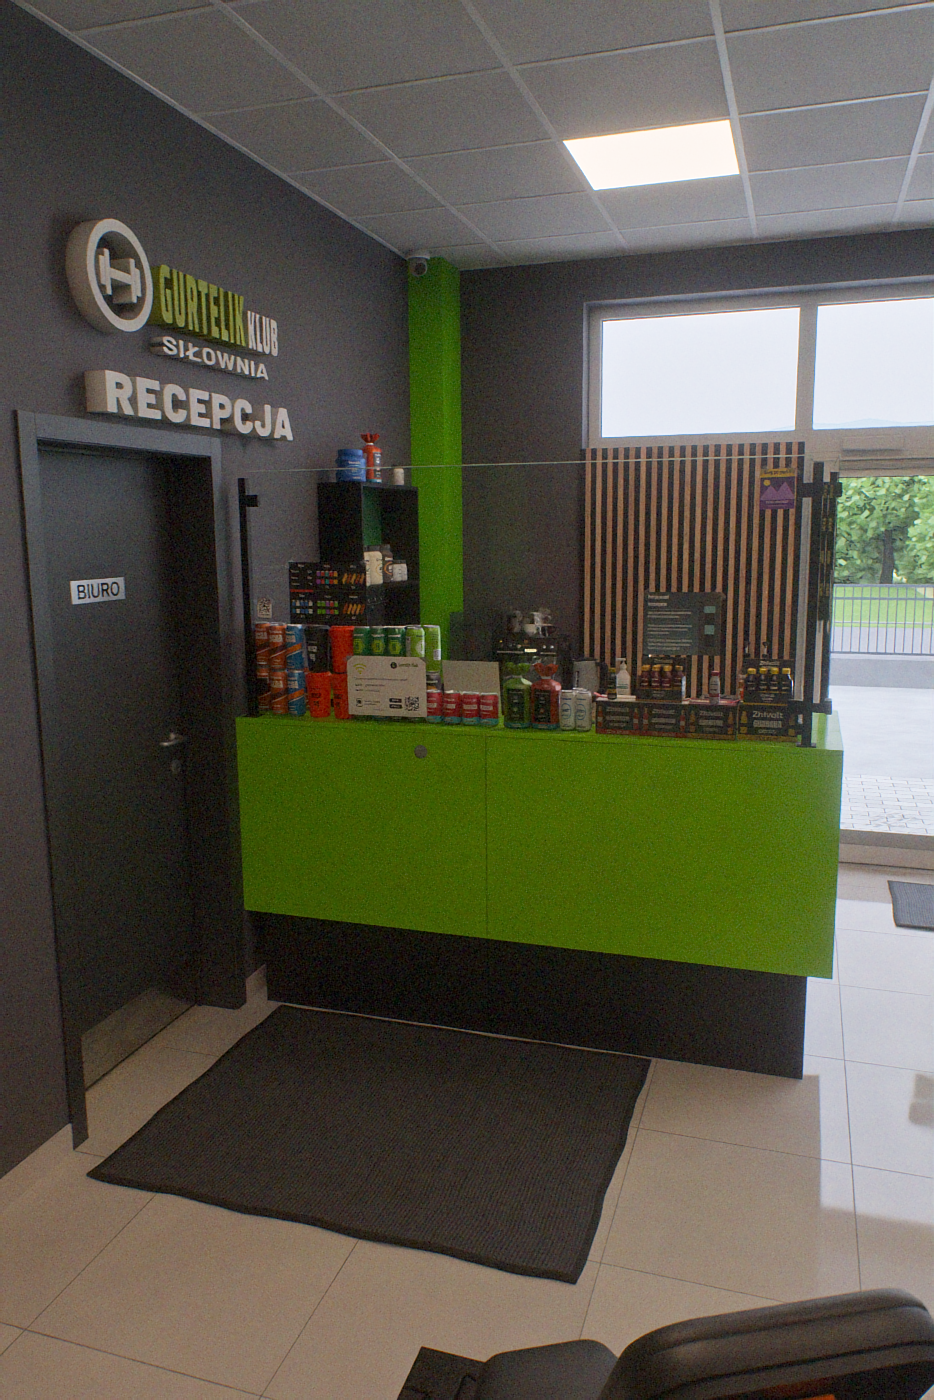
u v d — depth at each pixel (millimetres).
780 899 3261
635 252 5095
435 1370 2207
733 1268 2500
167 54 2917
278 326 3967
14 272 2651
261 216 3813
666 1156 2945
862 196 4254
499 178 3988
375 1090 3295
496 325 5389
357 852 3708
